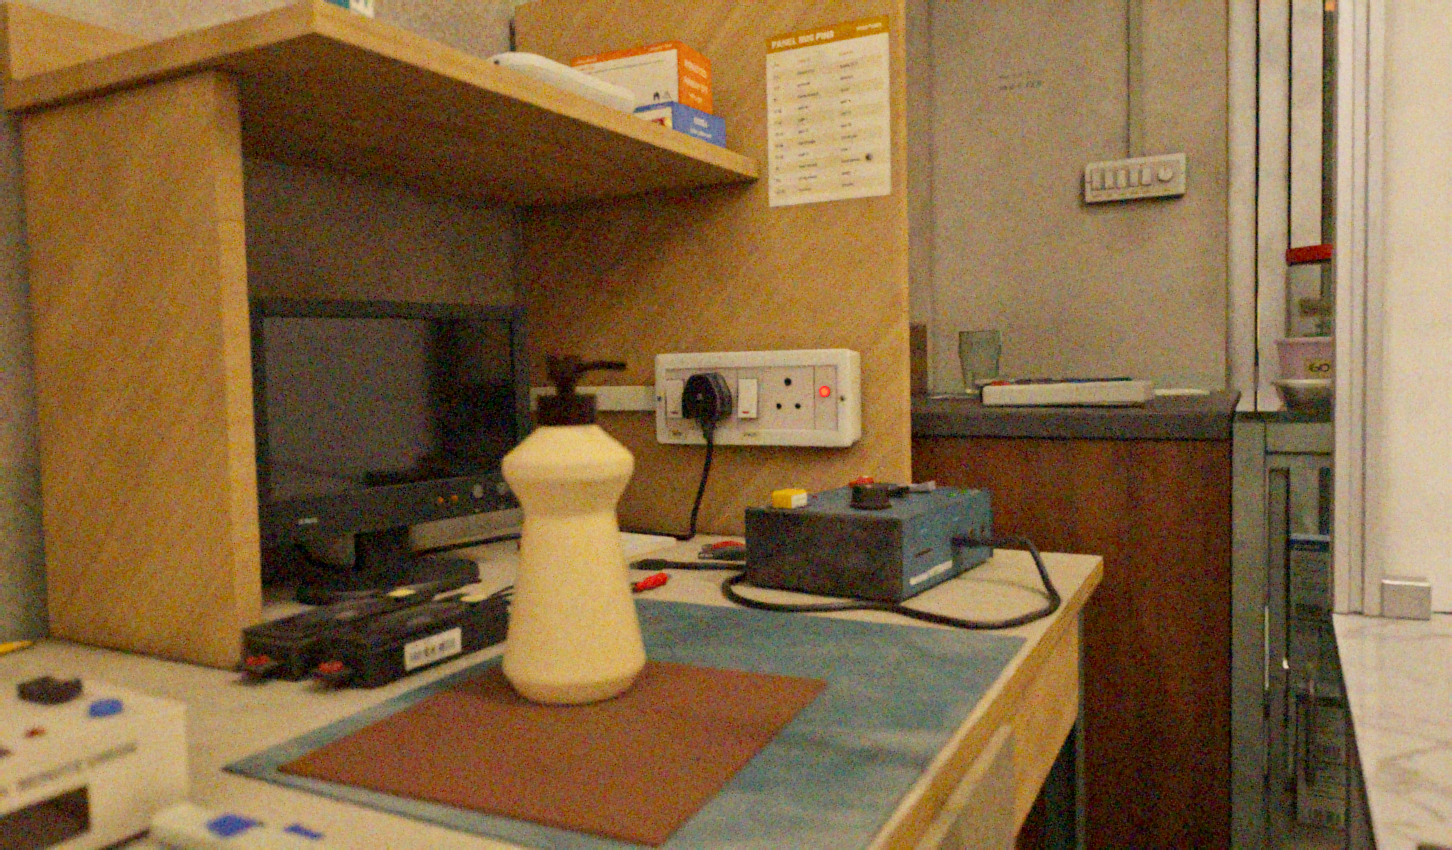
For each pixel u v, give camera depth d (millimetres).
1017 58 2485
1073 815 899
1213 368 2319
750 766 443
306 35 540
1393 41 762
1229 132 2381
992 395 1065
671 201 1054
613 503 536
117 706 396
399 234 1003
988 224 2540
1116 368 2417
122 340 645
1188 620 927
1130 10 2348
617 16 1073
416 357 822
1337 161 755
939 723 489
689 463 1061
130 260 636
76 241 662
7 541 691
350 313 774
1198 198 2314
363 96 663
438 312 833
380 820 404
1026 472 988
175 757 402
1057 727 776
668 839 377
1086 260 2435
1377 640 699
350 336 778
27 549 702
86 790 371
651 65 925
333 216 932
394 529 842
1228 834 921
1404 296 767
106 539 665
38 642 689
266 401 726
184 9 803
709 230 1035
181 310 615
